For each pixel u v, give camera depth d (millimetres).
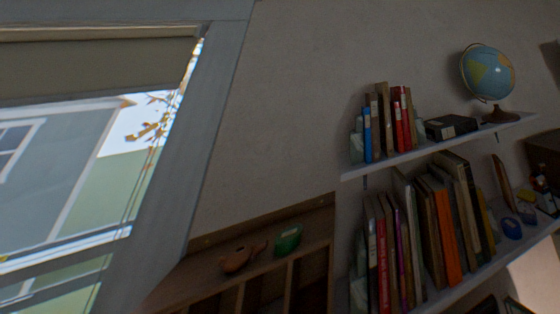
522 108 1139
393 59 1011
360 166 584
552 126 1150
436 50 1131
